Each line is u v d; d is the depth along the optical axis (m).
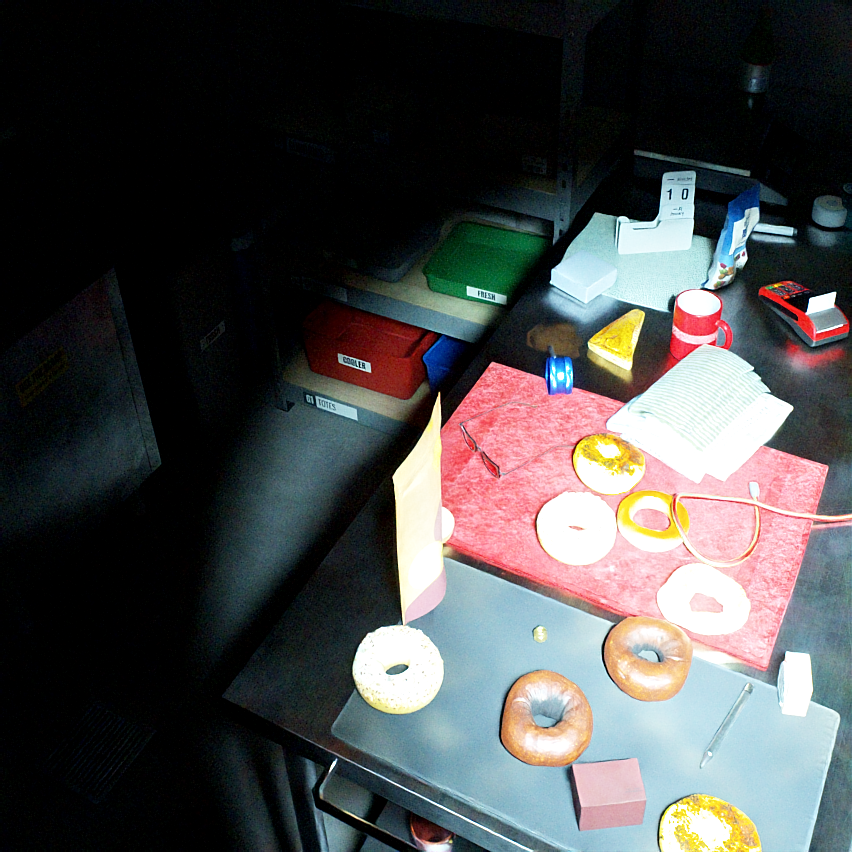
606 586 1.423
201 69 3.203
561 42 2.578
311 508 2.857
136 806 2.213
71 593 2.660
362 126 2.487
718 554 1.459
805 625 1.368
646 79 2.525
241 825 2.174
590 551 1.430
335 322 3.210
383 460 2.990
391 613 1.408
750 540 1.477
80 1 3.202
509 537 1.497
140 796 2.231
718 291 1.947
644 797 1.136
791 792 1.189
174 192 3.574
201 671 2.467
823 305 1.815
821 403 1.699
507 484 1.577
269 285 2.891
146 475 2.738
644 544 1.456
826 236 2.080
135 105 3.430
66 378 2.367
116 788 2.246
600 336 1.825
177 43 3.192
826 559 1.451
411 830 1.778
